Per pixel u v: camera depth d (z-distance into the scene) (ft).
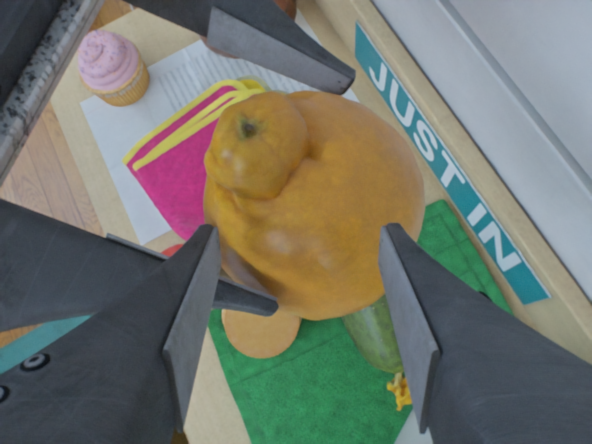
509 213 1.061
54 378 0.207
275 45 0.462
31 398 0.196
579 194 0.864
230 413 1.238
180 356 0.250
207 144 1.388
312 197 0.387
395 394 1.169
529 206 1.048
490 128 1.037
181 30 1.586
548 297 1.038
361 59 1.390
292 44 0.462
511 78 0.879
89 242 0.369
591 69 0.692
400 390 1.141
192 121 1.429
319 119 0.407
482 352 0.219
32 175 4.778
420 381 0.248
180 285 0.283
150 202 1.427
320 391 1.211
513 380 0.201
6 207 0.358
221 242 0.436
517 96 0.905
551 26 0.723
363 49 1.334
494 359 0.214
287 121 0.373
